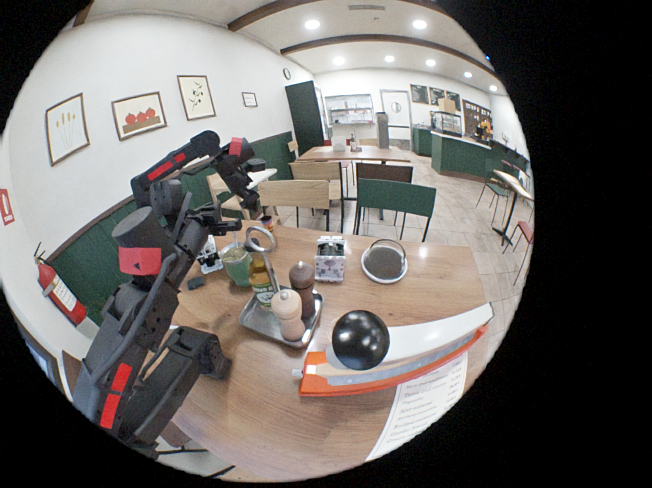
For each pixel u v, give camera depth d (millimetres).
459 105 1847
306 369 164
